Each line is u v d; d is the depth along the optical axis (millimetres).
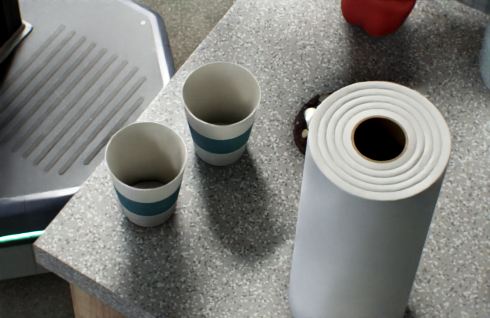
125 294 1327
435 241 1369
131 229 1366
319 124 1103
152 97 2258
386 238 1118
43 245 1353
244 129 1350
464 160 1422
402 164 1084
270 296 1331
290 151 1421
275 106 1451
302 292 1257
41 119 2226
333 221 1116
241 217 1377
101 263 1344
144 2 2683
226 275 1341
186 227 1369
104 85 2266
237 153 1395
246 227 1371
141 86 2269
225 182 1399
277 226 1373
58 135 2210
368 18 1464
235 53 1487
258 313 1320
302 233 1188
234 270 1345
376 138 1134
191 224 1371
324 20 1516
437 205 1392
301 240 1199
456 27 1516
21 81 2267
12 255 2247
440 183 1099
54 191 2156
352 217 1095
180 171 1340
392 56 1492
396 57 1491
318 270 1196
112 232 1363
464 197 1398
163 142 1342
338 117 1106
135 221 1361
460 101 1463
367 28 1480
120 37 2322
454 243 1369
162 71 2288
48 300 2329
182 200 1386
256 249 1358
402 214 1090
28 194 2152
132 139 1338
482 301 1335
